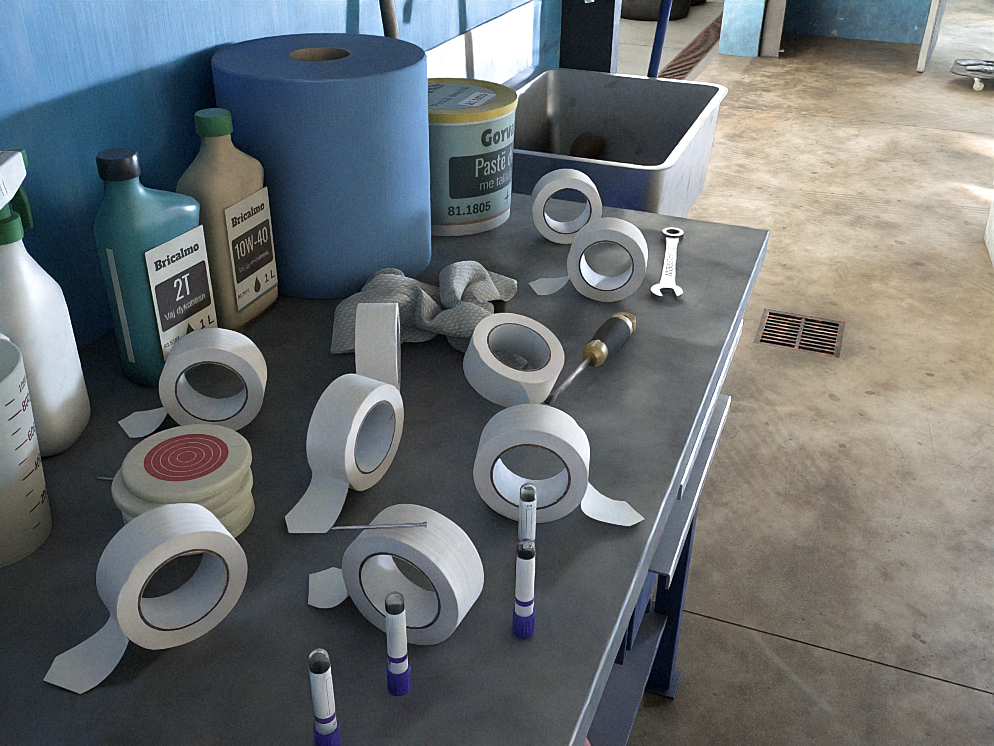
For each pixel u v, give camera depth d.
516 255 1.289
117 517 0.809
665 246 1.322
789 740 1.687
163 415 0.922
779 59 6.258
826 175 4.290
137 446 0.799
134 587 0.641
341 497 0.812
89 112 1.004
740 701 1.759
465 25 1.856
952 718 1.732
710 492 2.295
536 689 0.657
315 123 1.060
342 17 1.433
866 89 5.617
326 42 1.199
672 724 1.713
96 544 0.779
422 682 0.661
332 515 0.807
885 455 2.435
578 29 2.388
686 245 1.326
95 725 0.627
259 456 0.887
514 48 2.110
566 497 0.792
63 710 0.637
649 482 0.860
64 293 1.019
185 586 0.713
